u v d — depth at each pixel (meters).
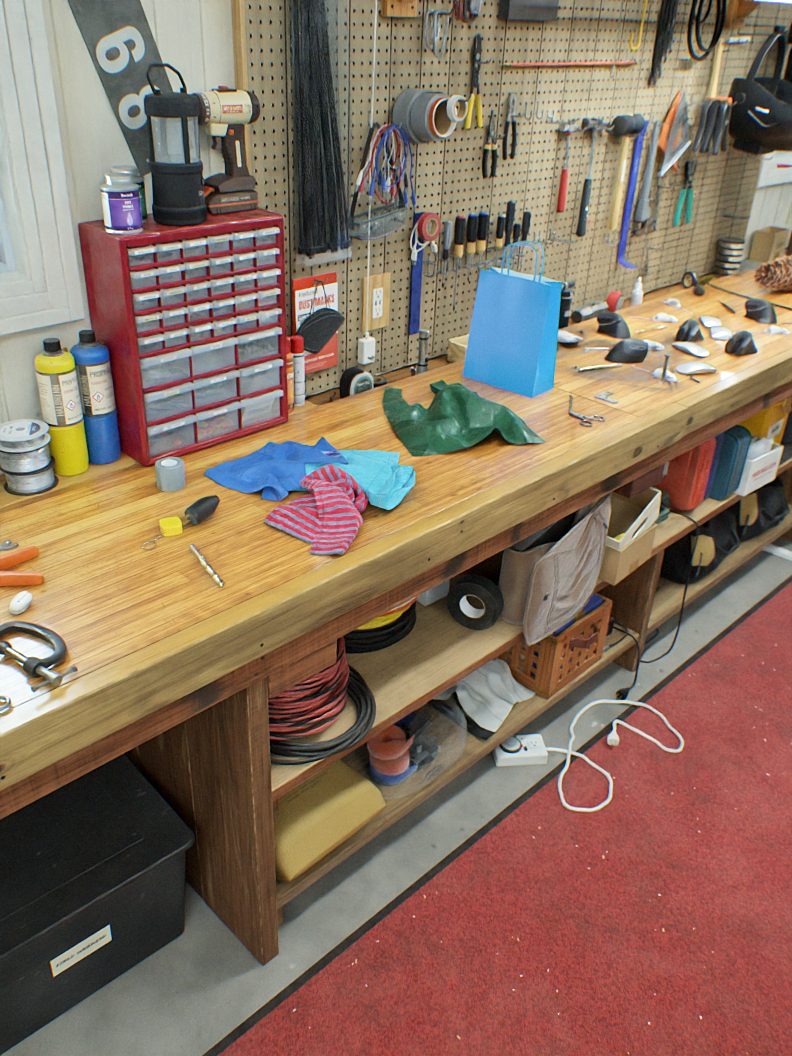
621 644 2.671
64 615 1.406
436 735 2.308
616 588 2.728
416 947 1.944
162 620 1.404
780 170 3.685
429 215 2.277
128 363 1.758
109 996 1.830
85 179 1.708
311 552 1.586
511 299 2.239
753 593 3.208
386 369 2.459
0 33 1.506
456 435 2.043
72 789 1.909
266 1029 1.777
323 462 1.801
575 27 2.470
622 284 3.142
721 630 3.006
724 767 2.446
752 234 3.756
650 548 2.475
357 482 1.764
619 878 2.119
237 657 1.437
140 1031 1.770
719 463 2.755
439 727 2.334
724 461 2.741
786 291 3.270
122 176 1.615
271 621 1.462
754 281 3.228
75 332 1.812
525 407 2.217
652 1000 1.858
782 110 2.926
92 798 1.890
